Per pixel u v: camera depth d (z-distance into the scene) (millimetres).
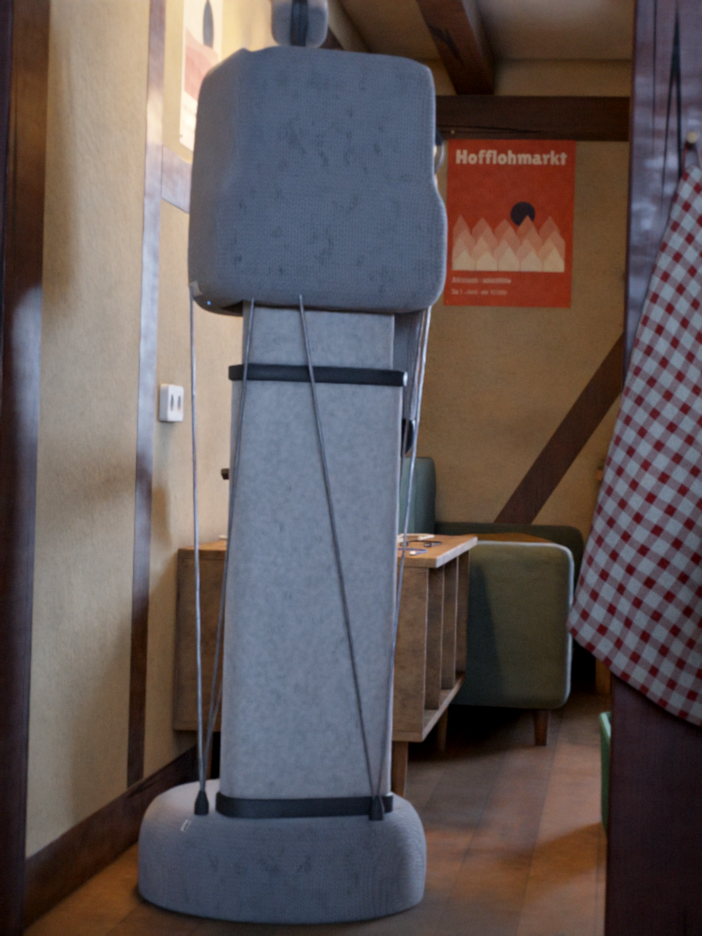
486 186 7725
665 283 2838
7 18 3029
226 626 3616
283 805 3574
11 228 3057
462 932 3507
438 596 4875
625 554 2825
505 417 7721
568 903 3763
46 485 3468
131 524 4088
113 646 3972
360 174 3553
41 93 3191
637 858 2908
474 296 7734
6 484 3073
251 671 3569
